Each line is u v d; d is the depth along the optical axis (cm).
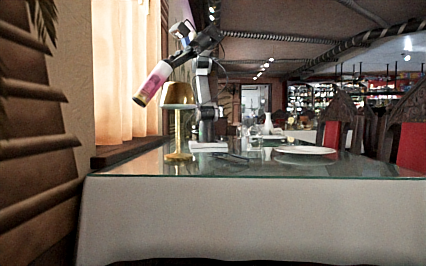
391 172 55.9
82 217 52.3
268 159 74.5
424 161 73.3
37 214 45.3
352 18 348.9
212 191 51.0
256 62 587.1
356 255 49.0
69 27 55.1
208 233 51.3
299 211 49.8
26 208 42.8
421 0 296.4
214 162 70.0
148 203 51.8
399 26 355.6
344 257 48.7
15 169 40.5
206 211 51.2
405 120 85.4
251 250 50.6
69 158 55.0
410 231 48.0
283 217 50.1
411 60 609.0
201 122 104.6
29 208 43.5
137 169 61.0
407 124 82.5
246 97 1167.4
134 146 87.4
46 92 47.8
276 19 350.8
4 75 38.5
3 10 38.3
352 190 48.9
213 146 100.0
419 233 47.6
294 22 362.2
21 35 41.8
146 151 94.6
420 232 47.6
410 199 48.1
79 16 59.1
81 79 59.9
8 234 39.1
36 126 45.2
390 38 407.0
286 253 50.2
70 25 55.5
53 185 49.7
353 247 48.8
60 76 52.0
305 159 74.1
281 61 582.5
